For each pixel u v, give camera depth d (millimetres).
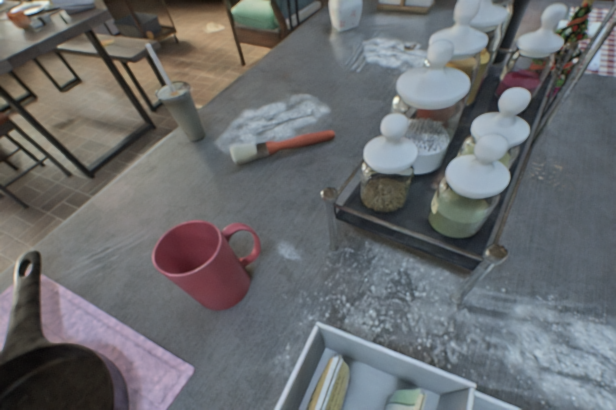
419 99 273
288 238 407
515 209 395
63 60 2822
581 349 292
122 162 2142
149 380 314
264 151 490
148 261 409
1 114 1721
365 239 393
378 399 280
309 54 718
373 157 271
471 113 412
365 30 762
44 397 311
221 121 590
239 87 661
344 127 537
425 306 333
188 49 3177
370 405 278
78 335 351
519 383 281
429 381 243
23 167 2237
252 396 298
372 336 320
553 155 444
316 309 344
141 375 317
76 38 2380
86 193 1985
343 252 385
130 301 376
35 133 2505
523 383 280
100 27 3423
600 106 496
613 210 378
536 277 338
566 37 446
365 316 333
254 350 324
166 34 3122
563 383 277
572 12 698
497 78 455
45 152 1939
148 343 337
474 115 409
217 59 2960
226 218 440
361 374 294
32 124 1695
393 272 361
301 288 361
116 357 331
